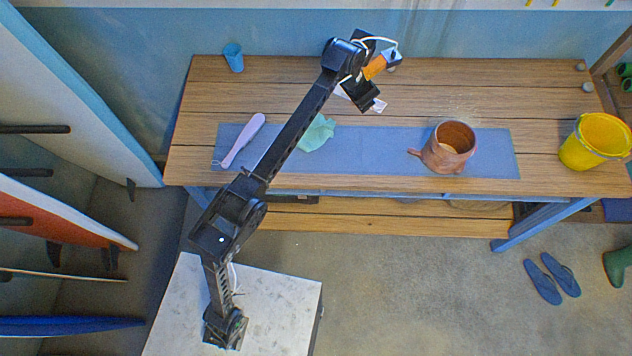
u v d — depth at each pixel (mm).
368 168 1237
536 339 1800
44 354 1826
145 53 1508
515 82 1381
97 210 2164
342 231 1847
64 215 1302
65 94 1283
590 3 1207
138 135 2117
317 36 1385
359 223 1863
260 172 670
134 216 2140
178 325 1041
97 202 2187
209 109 1366
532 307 1866
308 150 1255
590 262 1957
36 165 1798
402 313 1871
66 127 1459
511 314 1854
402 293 1914
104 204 2180
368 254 2010
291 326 1032
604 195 1185
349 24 1328
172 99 1787
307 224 1869
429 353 1786
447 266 1969
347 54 737
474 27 1315
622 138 1119
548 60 1424
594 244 1999
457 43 1386
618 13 1236
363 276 1958
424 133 1291
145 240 2074
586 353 1767
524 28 1310
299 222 1875
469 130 1140
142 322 1807
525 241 2017
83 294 1951
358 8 1264
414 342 1810
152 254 2036
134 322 1718
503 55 1431
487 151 1252
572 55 1416
